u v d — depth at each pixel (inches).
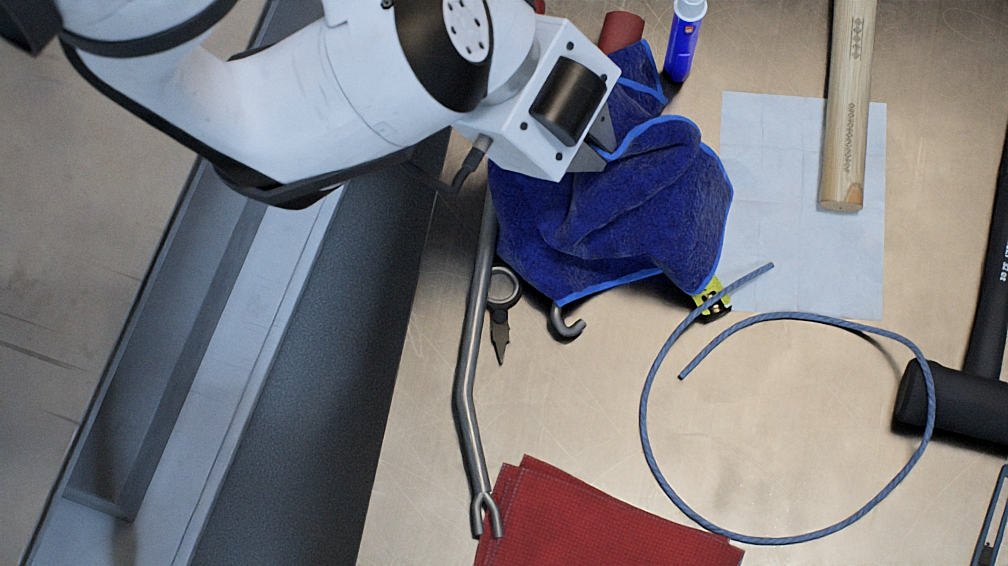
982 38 62.89
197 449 83.86
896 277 60.53
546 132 54.27
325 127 48.16
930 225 61.03
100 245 62.33
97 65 43.15
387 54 47.01
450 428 59.02
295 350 94.13
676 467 58.75
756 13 63.05
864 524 58.30
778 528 58.24
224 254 82.29
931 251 60.79
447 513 58.27
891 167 61.57
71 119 63.56
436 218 60.92
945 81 62.44
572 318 60.04
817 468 58.78
